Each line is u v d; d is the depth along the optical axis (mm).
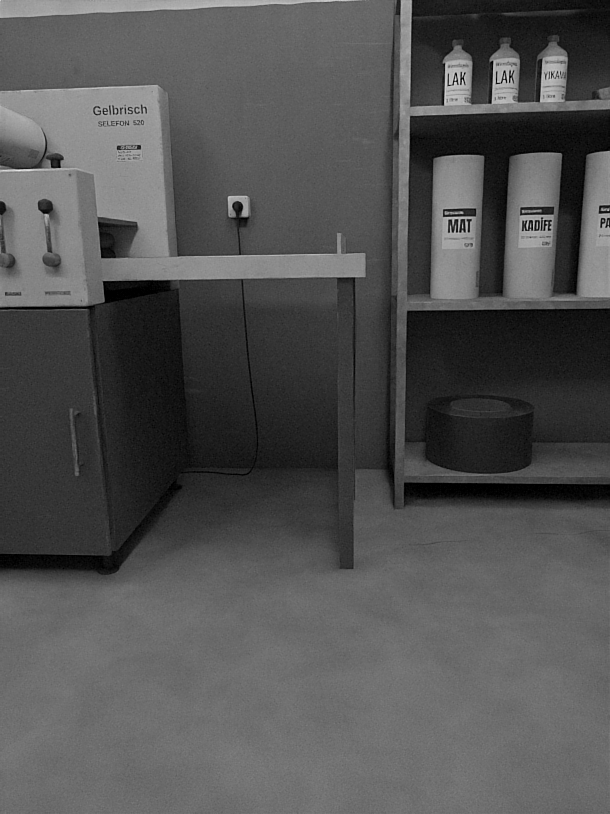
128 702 1285
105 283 1835
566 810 1020
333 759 1131
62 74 2384
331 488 2431
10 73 2397
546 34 2236
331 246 2450
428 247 2424
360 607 1613
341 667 1381
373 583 1729
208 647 1460
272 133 2375
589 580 1724
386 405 2571
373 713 1242
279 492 2400
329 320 2513
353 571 1796
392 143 2352
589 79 2257
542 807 1026
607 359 2466
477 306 2049
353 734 1189
